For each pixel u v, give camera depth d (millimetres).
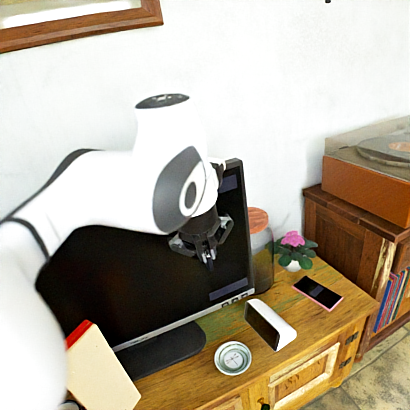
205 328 775
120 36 615
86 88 632
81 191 293
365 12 852
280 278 906
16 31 517
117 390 538
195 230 443
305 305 785
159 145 284
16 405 112
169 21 643
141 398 609
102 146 702
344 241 906
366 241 803
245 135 858
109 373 515
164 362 676
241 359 659
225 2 674
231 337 736
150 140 287
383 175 703
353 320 707
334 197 921
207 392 603
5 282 152
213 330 764
